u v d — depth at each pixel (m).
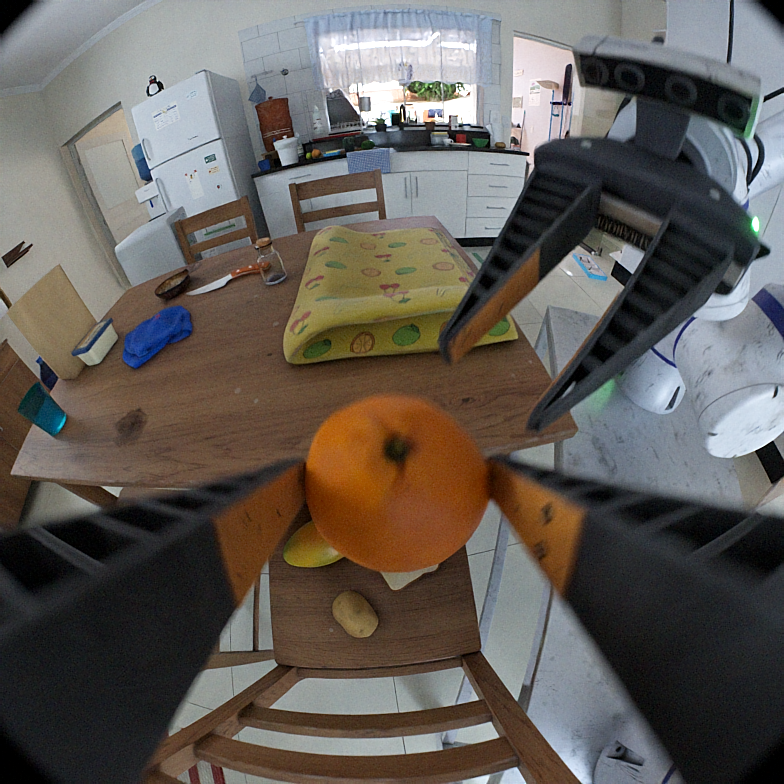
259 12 0.824
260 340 0.452
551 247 0.101
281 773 0.093
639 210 0.091
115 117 1.483
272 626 0.403
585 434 0.437
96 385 0.428
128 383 0.418
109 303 2.182
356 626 0.376
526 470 0.069
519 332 0.421
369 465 0.065
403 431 0.071
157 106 0.885
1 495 0.609
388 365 0.391
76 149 1.122
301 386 0.378
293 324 0.391
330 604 0.438
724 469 0.332
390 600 0.441
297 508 0.079
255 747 0.123
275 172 1.609
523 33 1.117
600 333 0.074
